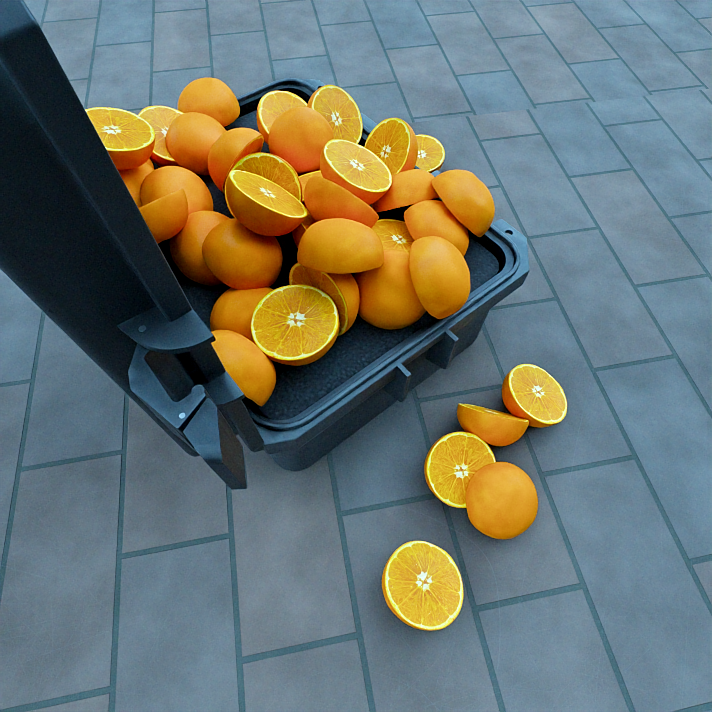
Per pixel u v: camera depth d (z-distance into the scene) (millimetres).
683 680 414
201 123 520
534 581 452
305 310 396
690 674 417
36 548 464
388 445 518
